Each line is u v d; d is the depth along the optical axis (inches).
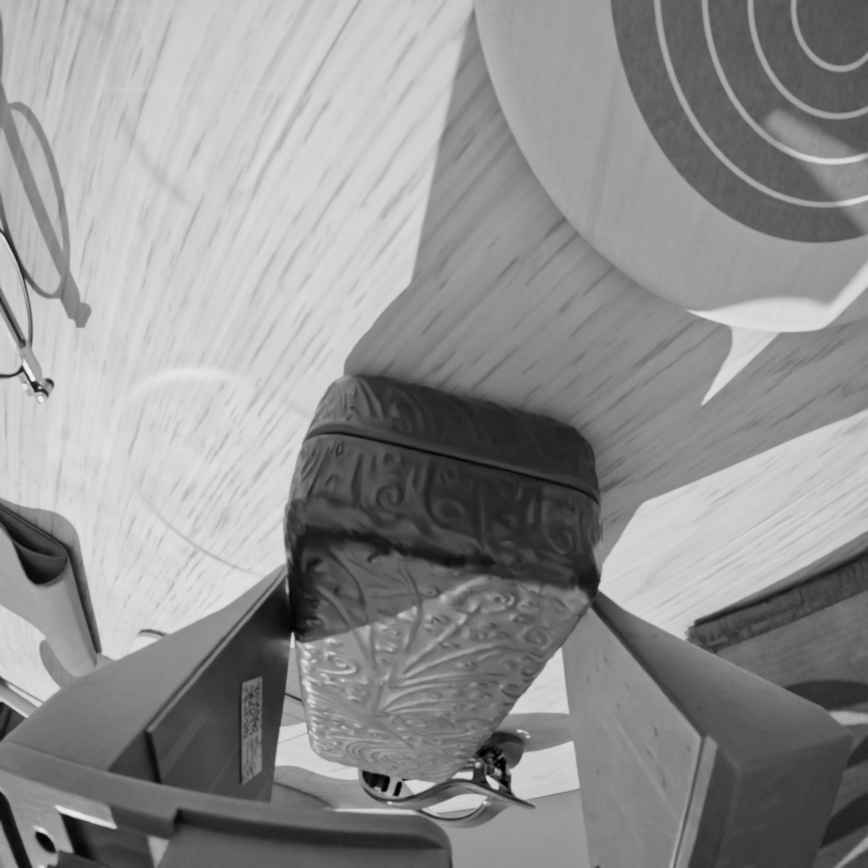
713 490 5.02
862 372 3.88
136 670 2.84
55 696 2.39
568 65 2.50
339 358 4.47
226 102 3.11
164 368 4.74
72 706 2.34
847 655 4.99
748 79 2.36
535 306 3.95
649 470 4.93
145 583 7.86
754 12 2.12
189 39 2.82
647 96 2.54
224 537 6.53
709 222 2.95
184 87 3.04
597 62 2.47
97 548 7.38
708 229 2.98
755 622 6.05
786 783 2.17
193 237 3.81
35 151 3.30
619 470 4.97
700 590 6.19
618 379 4.30
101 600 8.77
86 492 6.37
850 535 5.28
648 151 2.74
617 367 4.22
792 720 2.43
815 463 4.63
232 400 4.92
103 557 7.55
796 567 5.75
